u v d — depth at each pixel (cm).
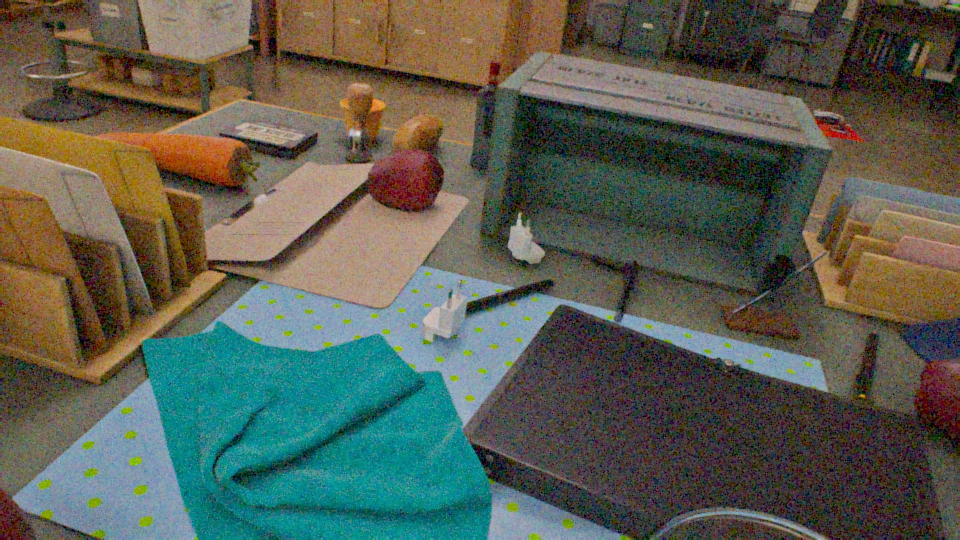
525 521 45.4
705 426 53.1
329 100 389.9
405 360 59.1
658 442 50.4
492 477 48.0
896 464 51.6
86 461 45.5
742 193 82.6
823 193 345.9
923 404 57.5
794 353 67.1
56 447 46.5
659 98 76.9
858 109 524.3
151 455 46.7
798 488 47.8
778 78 589.5
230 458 43.7
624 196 86.9
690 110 75.6
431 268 73.5
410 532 43.3
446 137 355.6
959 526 49.1
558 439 49.0
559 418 51.3
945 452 56.3
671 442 50.6
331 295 66.5
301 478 44.1
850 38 607.7
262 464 43.8
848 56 607.3
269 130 101.0
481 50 423.0
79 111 325.6
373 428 51.1
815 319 73.4
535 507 46.5
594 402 53.8
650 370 59.5
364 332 62.0
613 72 86.0
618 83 81.0
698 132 80.8
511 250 77.3
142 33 324.7
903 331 73.2
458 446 47.1
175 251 61.0
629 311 70.7
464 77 433.7
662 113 71.4
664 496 45.2
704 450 50.3
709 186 83.3
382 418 52.1
